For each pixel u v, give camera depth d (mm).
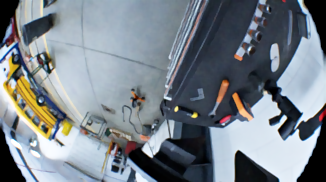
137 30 1108
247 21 162
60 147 5322
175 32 1082
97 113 3058
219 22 200
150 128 2828
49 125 3436
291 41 112
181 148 60
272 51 179
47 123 3319
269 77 253
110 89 1972
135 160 68
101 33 1144
